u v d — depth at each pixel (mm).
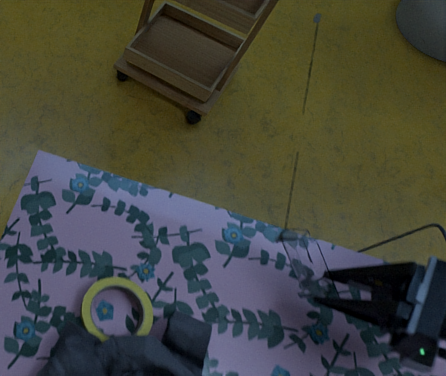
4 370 562
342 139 1509
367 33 1687
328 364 550
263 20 1214
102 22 1762
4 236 635
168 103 1596
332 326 567
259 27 1237
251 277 597
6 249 627
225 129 1543
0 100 1631
